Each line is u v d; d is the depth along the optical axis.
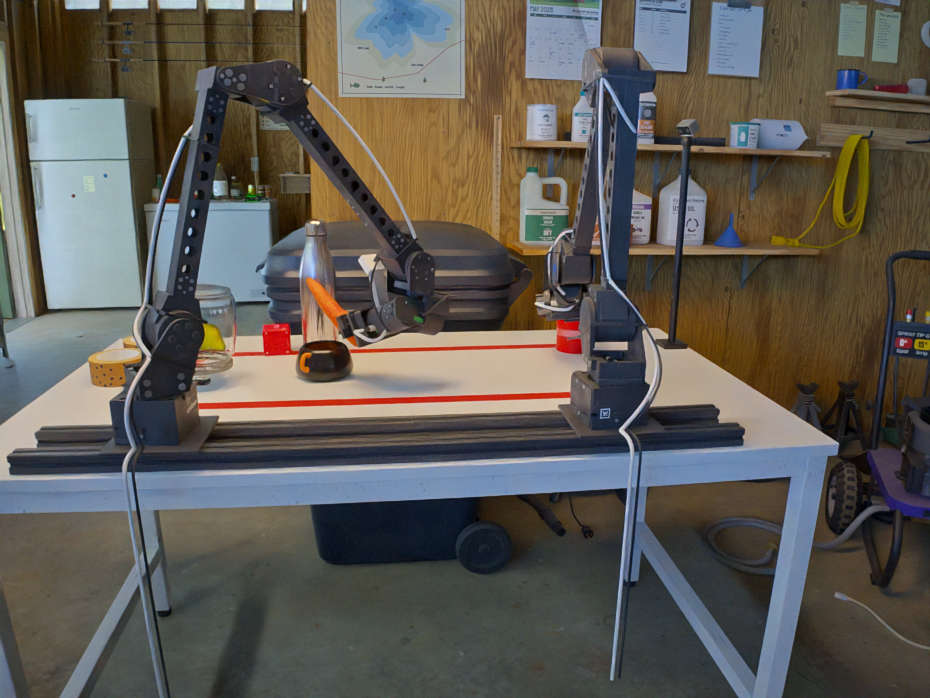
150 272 0.975
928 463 1.938
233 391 1.294
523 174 2.583
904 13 2.683
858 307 2.993
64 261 5.221
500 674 1.638
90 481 0.930
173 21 5.689
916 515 1.854
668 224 2.572
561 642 1.755
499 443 1.017
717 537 2.263
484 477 1.025
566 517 2.390
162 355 0.939
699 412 1.150
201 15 5.640
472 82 2.465
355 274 1.741
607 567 2.092
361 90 2.404
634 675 1.636
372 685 1.592
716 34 2.550
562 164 2.599
